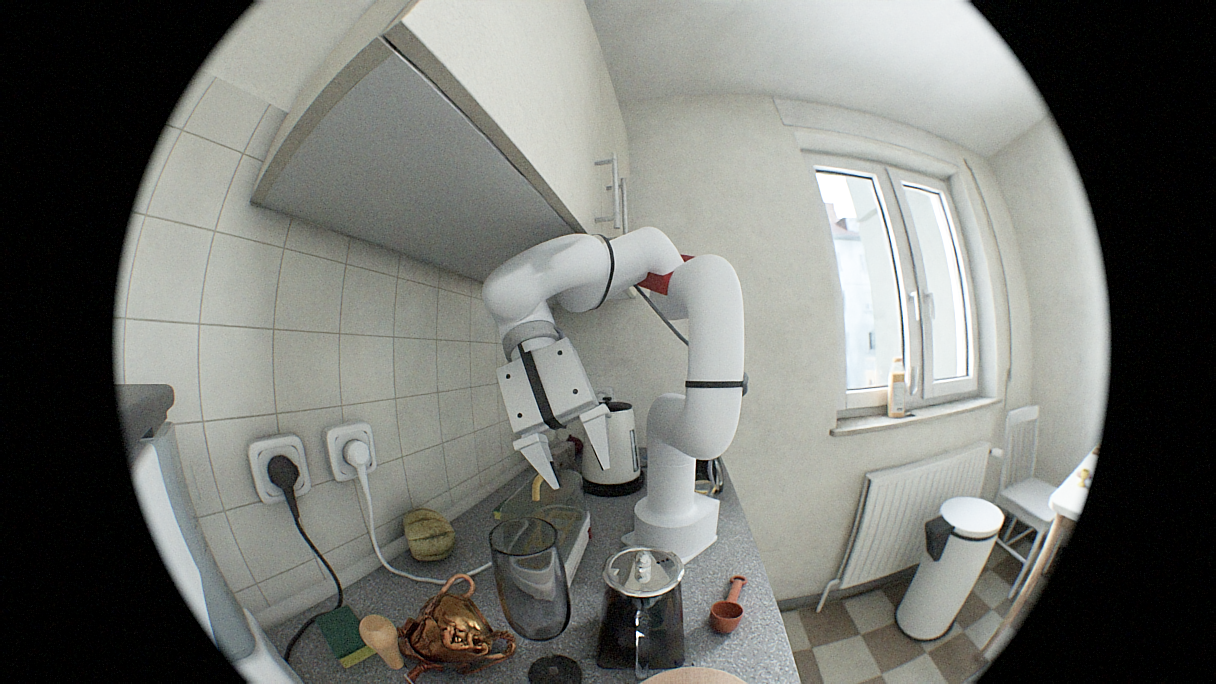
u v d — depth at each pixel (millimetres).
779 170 916
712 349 318
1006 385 554
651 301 463
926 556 478
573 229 409
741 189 954
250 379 162
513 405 312
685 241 1001
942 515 478
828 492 840
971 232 678
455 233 377
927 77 375
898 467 728
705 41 680
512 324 342
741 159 953
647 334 1024
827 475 847
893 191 879
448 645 142
